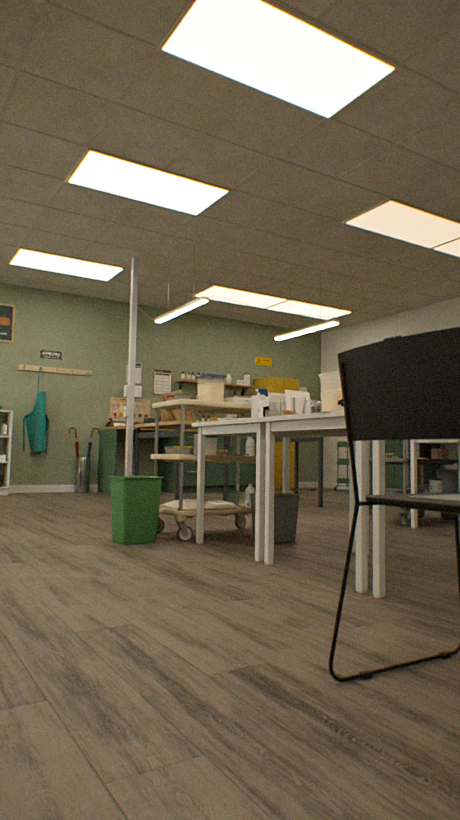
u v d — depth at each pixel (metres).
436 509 1.302
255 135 4.008
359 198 4.956
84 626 1.819
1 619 1.879
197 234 5.833
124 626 1.826
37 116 3.827
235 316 9.260
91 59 3.262
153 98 3.611
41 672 1.434
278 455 9.213
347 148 4.156
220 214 5.337
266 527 2.913
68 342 8.025
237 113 3.754
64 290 7.942
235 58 3.214
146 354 8.620
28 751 1.056
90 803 0.903
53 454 7.824
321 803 0.913
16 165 4.489
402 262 6.560
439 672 1.481
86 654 1.567
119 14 2.924
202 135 4.013
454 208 5.113
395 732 1.154
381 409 1.288
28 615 1.930
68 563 2.842
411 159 4.293
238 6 2.841
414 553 3.322
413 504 1.290
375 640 1.731
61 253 6.462
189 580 2.508
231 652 1.604
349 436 1.411
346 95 3.526
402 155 4.239
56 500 6.502
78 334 8.105
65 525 4.307
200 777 0.981
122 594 2.239
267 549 2.895
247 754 1.059
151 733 1.132
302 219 5.417
